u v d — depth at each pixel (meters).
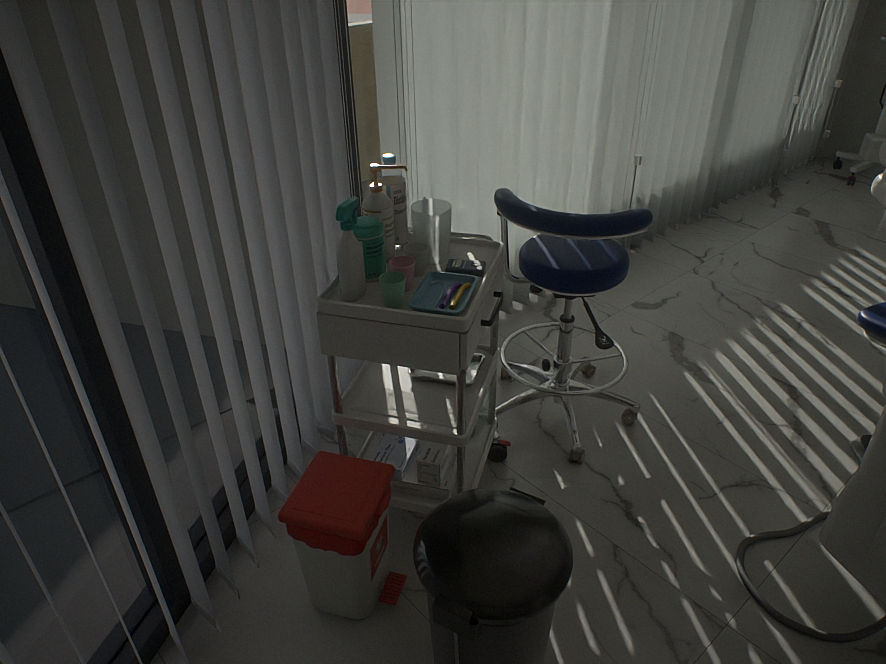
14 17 0.996
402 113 2.301
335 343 1.720
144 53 2.471
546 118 2.878
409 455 2.026
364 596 1.789
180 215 2.822
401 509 2.183
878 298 3.291
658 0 3.049
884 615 1.824
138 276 1.378
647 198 3.621
